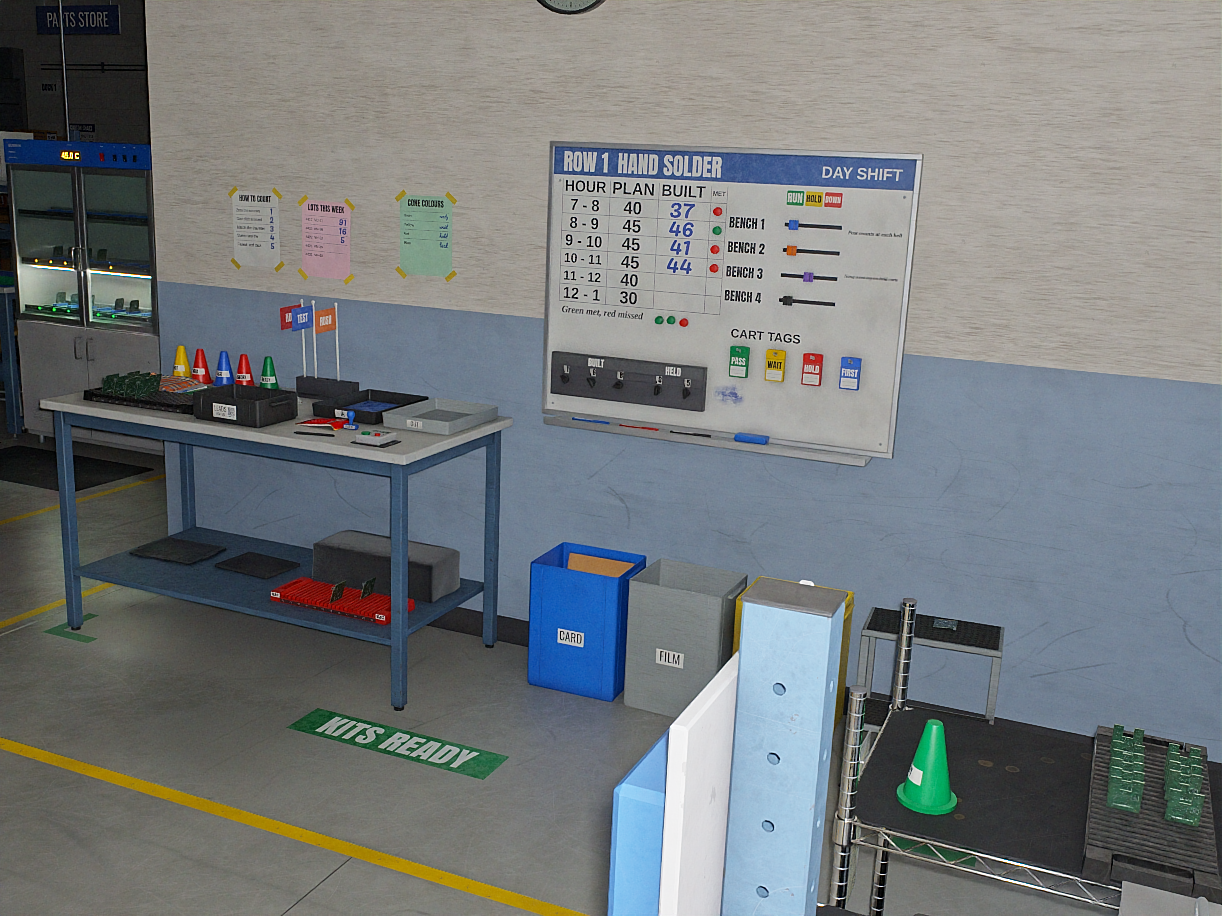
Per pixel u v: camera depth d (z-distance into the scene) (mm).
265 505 4828
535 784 3468
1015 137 3452
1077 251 3447
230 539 4774
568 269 4075
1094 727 3694
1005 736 2109
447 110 4157
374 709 3896
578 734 3786
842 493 3865
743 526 4024
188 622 4547
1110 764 1905
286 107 4416
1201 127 3262
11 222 6845
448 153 4188
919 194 3578
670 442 4070
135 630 4449
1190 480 3447
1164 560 3518
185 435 4028
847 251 3691
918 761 1855
